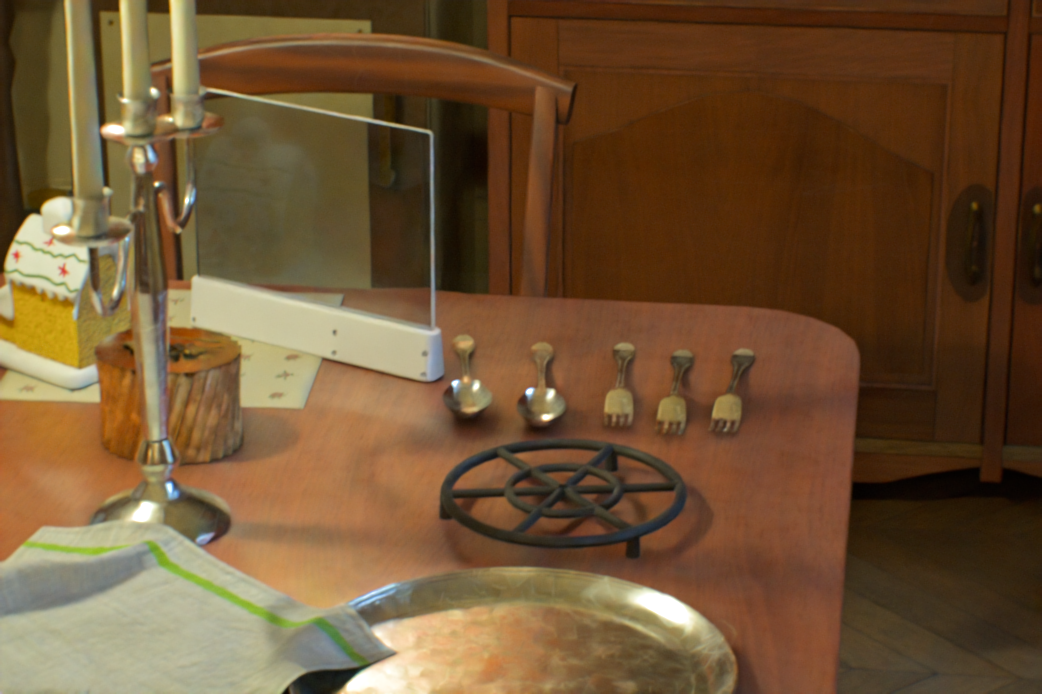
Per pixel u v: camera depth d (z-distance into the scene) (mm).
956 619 3849
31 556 2302
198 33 4032
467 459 2418
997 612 3867
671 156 3974
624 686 2100
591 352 2701
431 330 2624
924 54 3874
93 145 2104
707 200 3990
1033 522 4124
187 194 2387
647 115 3960
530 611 2209
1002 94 3896
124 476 2445
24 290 2632
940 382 4038
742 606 2223
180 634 2179
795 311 4031
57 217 2605
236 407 2490
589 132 3980
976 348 4013
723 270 4023
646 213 4008
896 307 4010
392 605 2206
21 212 4169
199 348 2476
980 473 4080
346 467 2462
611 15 3910
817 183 3961
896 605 3886
